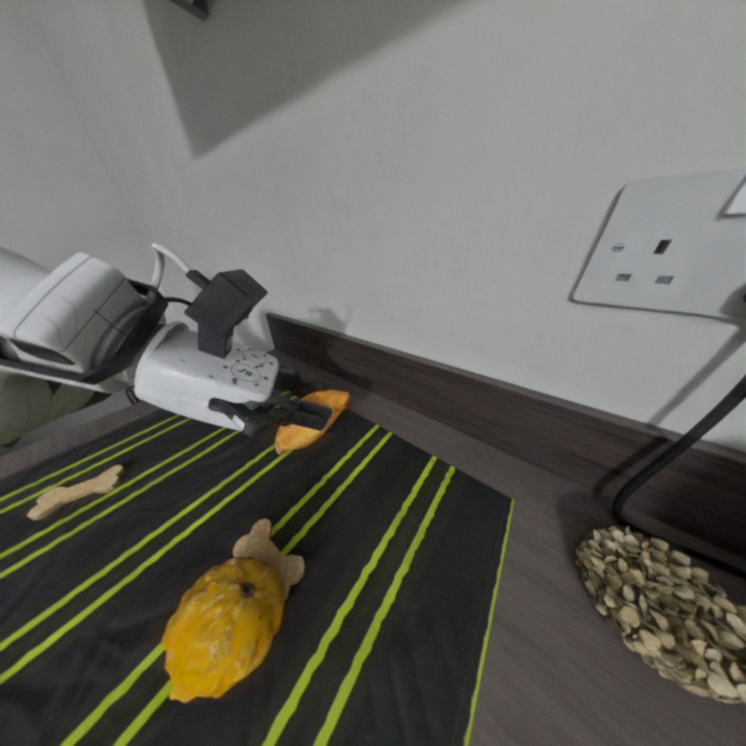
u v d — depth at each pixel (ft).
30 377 0.597
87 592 0.602
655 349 0.617
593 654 0.504
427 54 0.643
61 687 0.474
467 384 0.950
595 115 0.518
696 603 0.512
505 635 0.530
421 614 0.559
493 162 0.655
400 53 0.678
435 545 0.685
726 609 0.503
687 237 0.495
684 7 0.412
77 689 0.471
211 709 0.449
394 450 0.995
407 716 0.440
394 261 0.979
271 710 0.447
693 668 0.450
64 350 0.428
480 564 0.643
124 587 0.610
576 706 0.448
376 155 0.840
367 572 0.631
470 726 0.430
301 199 1.146
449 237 0.808
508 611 0.564
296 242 1.303
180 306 3.510
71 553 0.679
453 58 0.616
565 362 0.756
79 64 2.044
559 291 0.688
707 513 0.652
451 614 0.559
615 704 0.450
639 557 0.574
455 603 0.575
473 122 0.645
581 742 0.416
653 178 0.490
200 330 0.640
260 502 0.804
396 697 0.458
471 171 0.694
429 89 0.672
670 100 0.457
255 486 0.857
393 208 0.885
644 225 0.523
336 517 0.758
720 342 0.546
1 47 2.215
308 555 0.667
